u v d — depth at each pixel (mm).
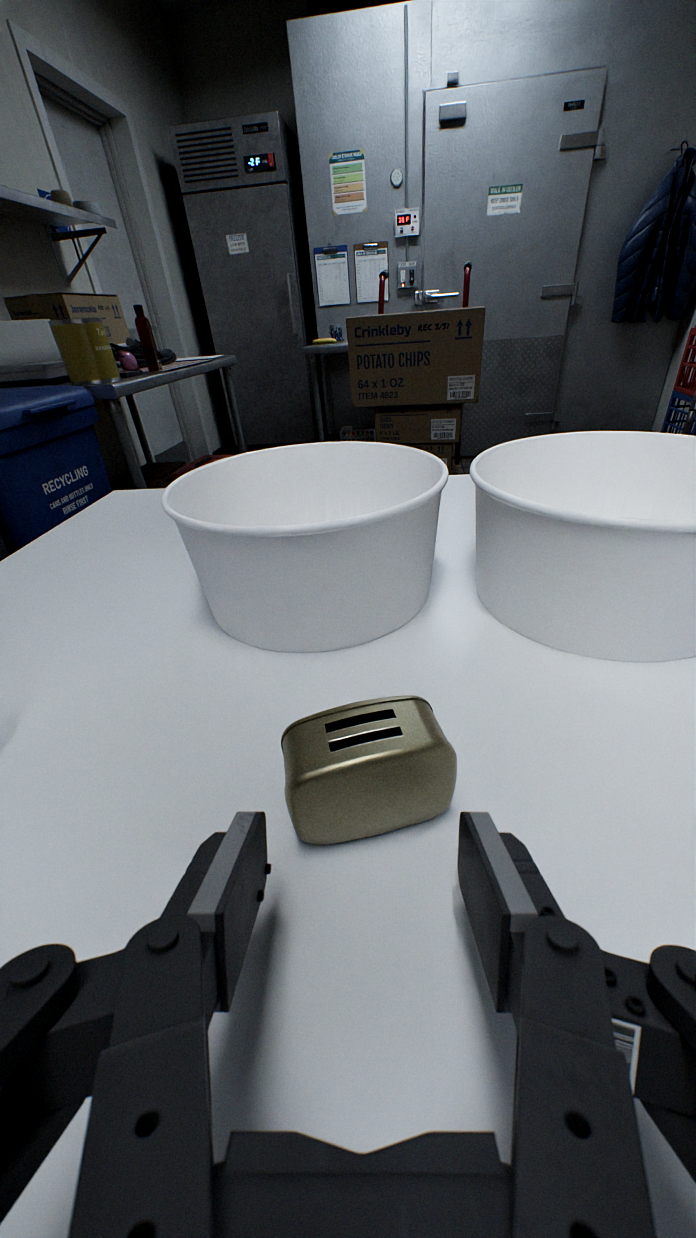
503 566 243
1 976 71
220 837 114
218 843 111
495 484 303
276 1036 118
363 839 161
